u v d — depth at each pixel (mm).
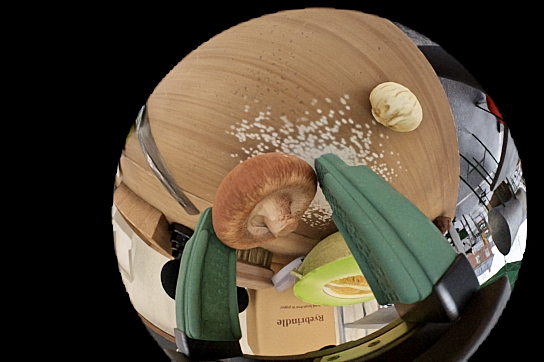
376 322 400
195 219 112
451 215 151
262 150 64
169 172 53
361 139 63
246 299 181
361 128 58
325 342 202
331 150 68
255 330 152
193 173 64
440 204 120
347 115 52
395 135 59
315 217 125
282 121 52
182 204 81
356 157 74
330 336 219
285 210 58
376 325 372
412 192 101
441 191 100
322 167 53
